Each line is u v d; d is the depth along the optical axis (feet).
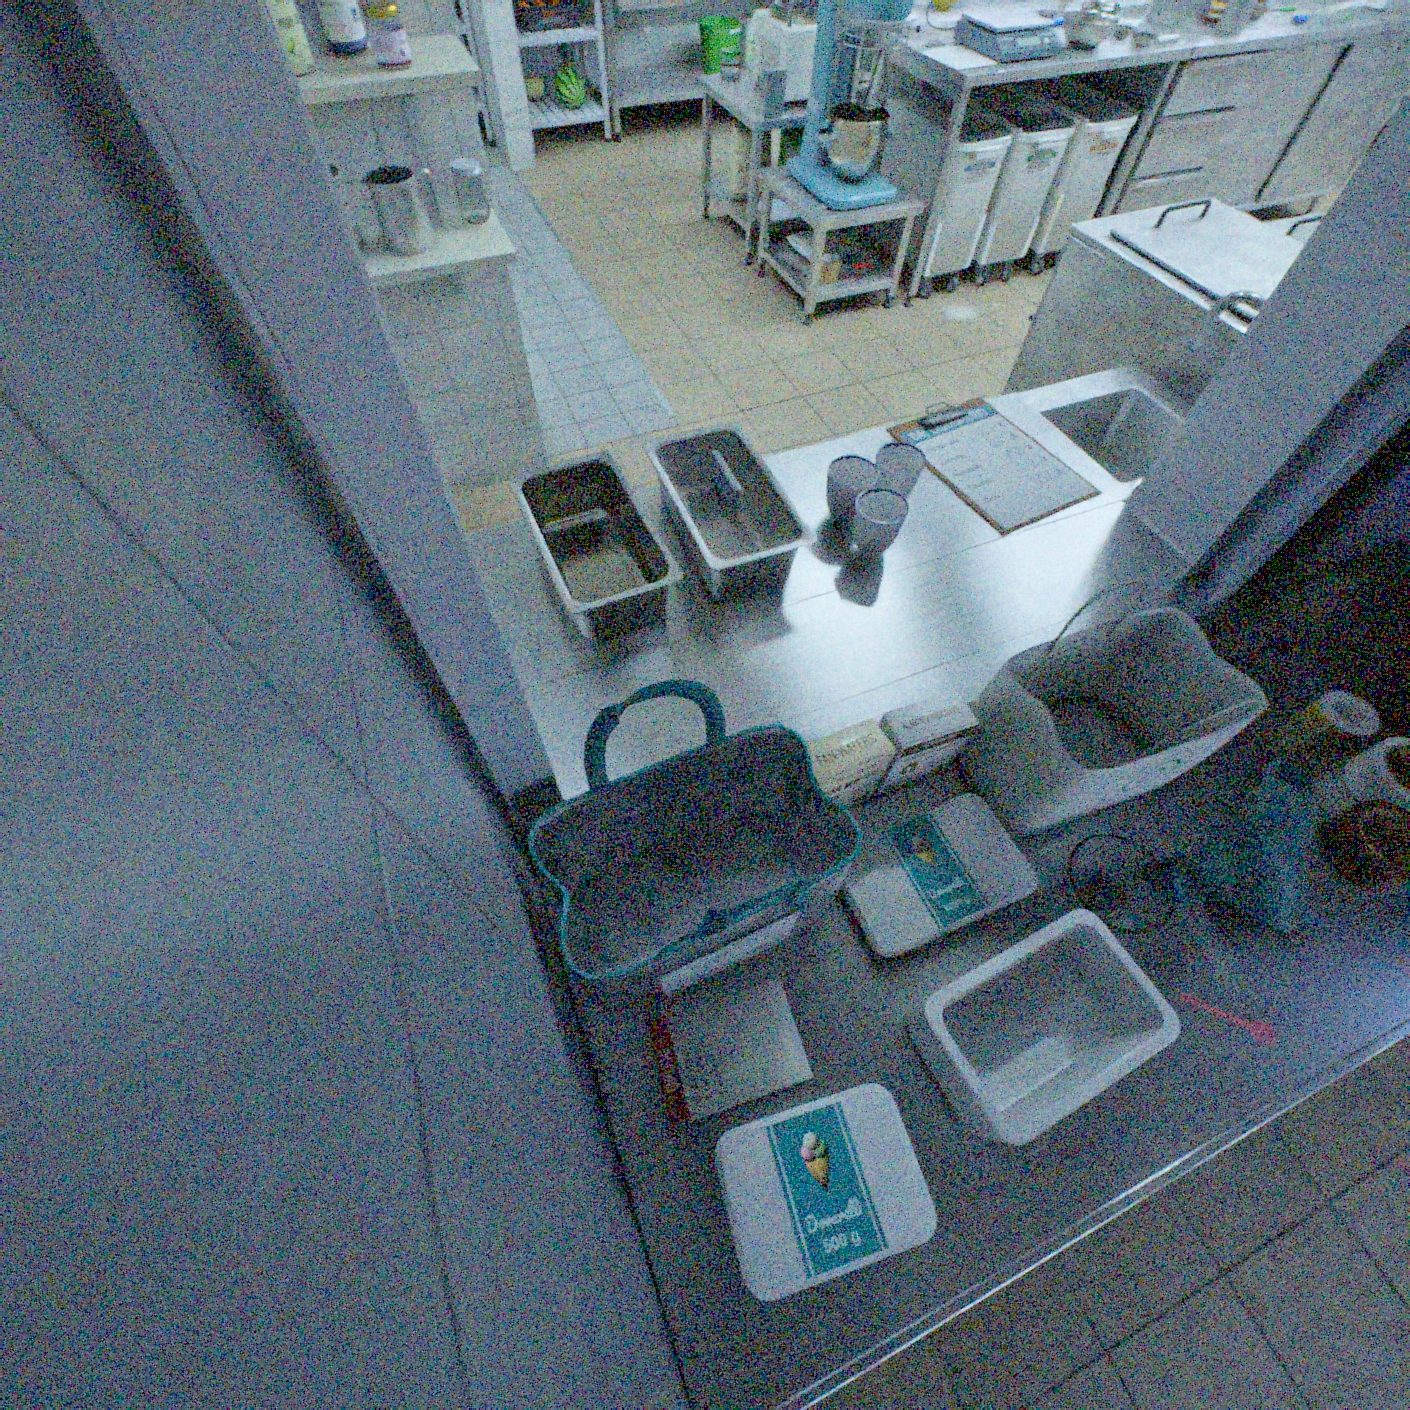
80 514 0.427
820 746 2.465
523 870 2.252
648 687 1.869
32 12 0.620
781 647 3.159
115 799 0.369
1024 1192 2.090
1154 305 4.979
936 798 2.826
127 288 0.622
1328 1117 4.898
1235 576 3.193
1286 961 2.485
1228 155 11.415
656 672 3.067
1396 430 2.598
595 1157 1.671
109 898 0.339
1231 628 3.368
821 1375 1.856
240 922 0.450
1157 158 10.721
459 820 1.387
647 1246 2.002
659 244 12.281
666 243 12.307
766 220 10.949
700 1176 2.098
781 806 2.660
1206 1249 4.474
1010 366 10.260
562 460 8.854
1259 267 4.907
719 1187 2.084
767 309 11.073
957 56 9.008
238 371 0.893
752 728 2.223
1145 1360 4.167
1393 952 2.509
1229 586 3.272
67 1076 0.281
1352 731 2.900
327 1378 0.380
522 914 1.856
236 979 0.424
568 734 2.880
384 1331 0.455
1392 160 2.388
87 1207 0.270
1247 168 11.786
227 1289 0.329
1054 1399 4.066
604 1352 1.065
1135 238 5.134
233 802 0.495
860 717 2.952
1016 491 3.777
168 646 0.479
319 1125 0.462
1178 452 3.425
